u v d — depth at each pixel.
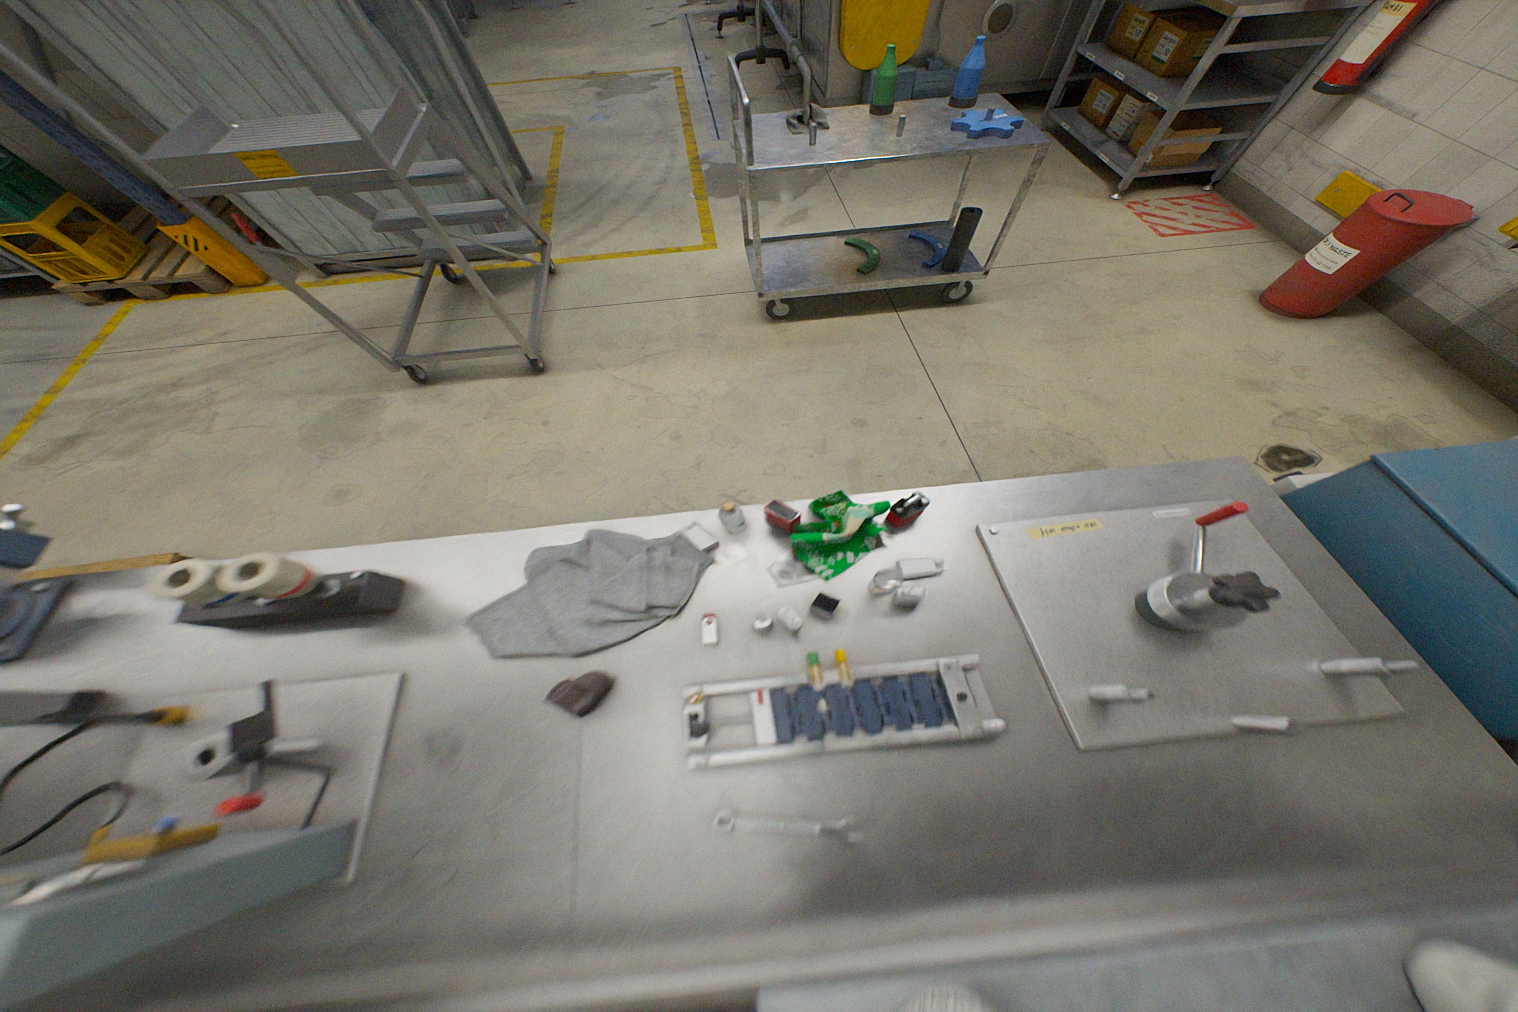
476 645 0.720
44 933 0.345
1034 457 1.911
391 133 1.414
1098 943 0.482
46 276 2.690
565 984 0.509
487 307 2.590
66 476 2.079
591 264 2.764
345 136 1.509
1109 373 2.134
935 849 0.566
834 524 0.776
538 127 3.813
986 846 0.565
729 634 0.713
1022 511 0.801
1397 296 2.199
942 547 0.773
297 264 2.899
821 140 1.775
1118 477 0.828
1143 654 0.659
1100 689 0.615
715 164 3.350
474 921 0.549
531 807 0.606
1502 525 0.696
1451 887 0.513
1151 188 2.936
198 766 0.582
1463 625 0.708
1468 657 0.709
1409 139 2.075
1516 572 0.658
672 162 3.394
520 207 2.298
